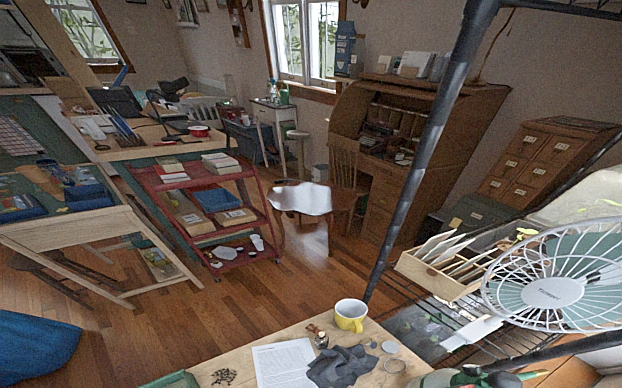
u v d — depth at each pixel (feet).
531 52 3.673
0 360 3.353
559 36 3.396
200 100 10.327
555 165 3.457
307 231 7.440
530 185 3.821
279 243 6.964
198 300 5.391
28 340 3.648
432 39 4.444
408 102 5.068
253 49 8.025
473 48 0.638
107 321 4.926
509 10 3.581
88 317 4.976
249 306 5.323
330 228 5.596
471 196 4.450
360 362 1.632
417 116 4.798
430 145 0.869
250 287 5.721
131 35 10.729
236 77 9.712
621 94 3.314
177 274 5.074
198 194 6.024
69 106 5.190
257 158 10.632
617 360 1.394
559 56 3.503
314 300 5.516
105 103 4.646
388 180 5.177
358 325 1.595
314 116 7.854
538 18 3.434
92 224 3.401
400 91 4.359
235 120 10.200
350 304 1.794
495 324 1.314
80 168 4.191
